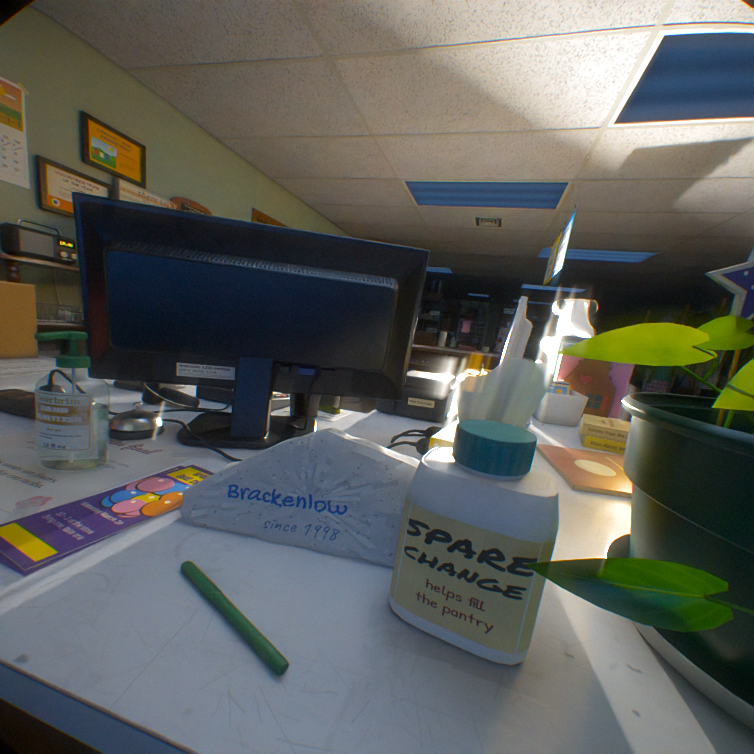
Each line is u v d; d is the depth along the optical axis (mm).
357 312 658
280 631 279
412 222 3820
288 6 1354
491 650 270
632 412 322
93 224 582
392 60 1549
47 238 1468
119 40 1645
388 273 674
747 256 3756
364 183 2900
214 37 1551
